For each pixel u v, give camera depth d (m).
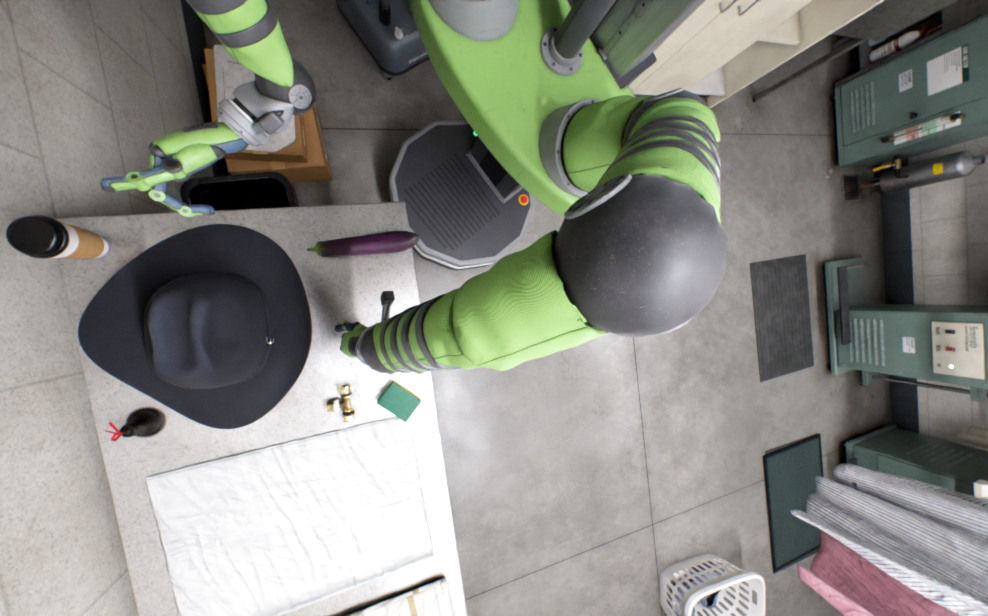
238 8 0.371
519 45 0.607
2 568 0.461
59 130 0.645
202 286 0.528
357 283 0.721
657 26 0.559
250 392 0.646
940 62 1.893
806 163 2.353
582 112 0.557
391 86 1.531
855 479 1.264
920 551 1.004
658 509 2.063
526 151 0.618
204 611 0.654
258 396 0.655
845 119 2.306
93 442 0.617
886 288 2.657
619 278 0.174
